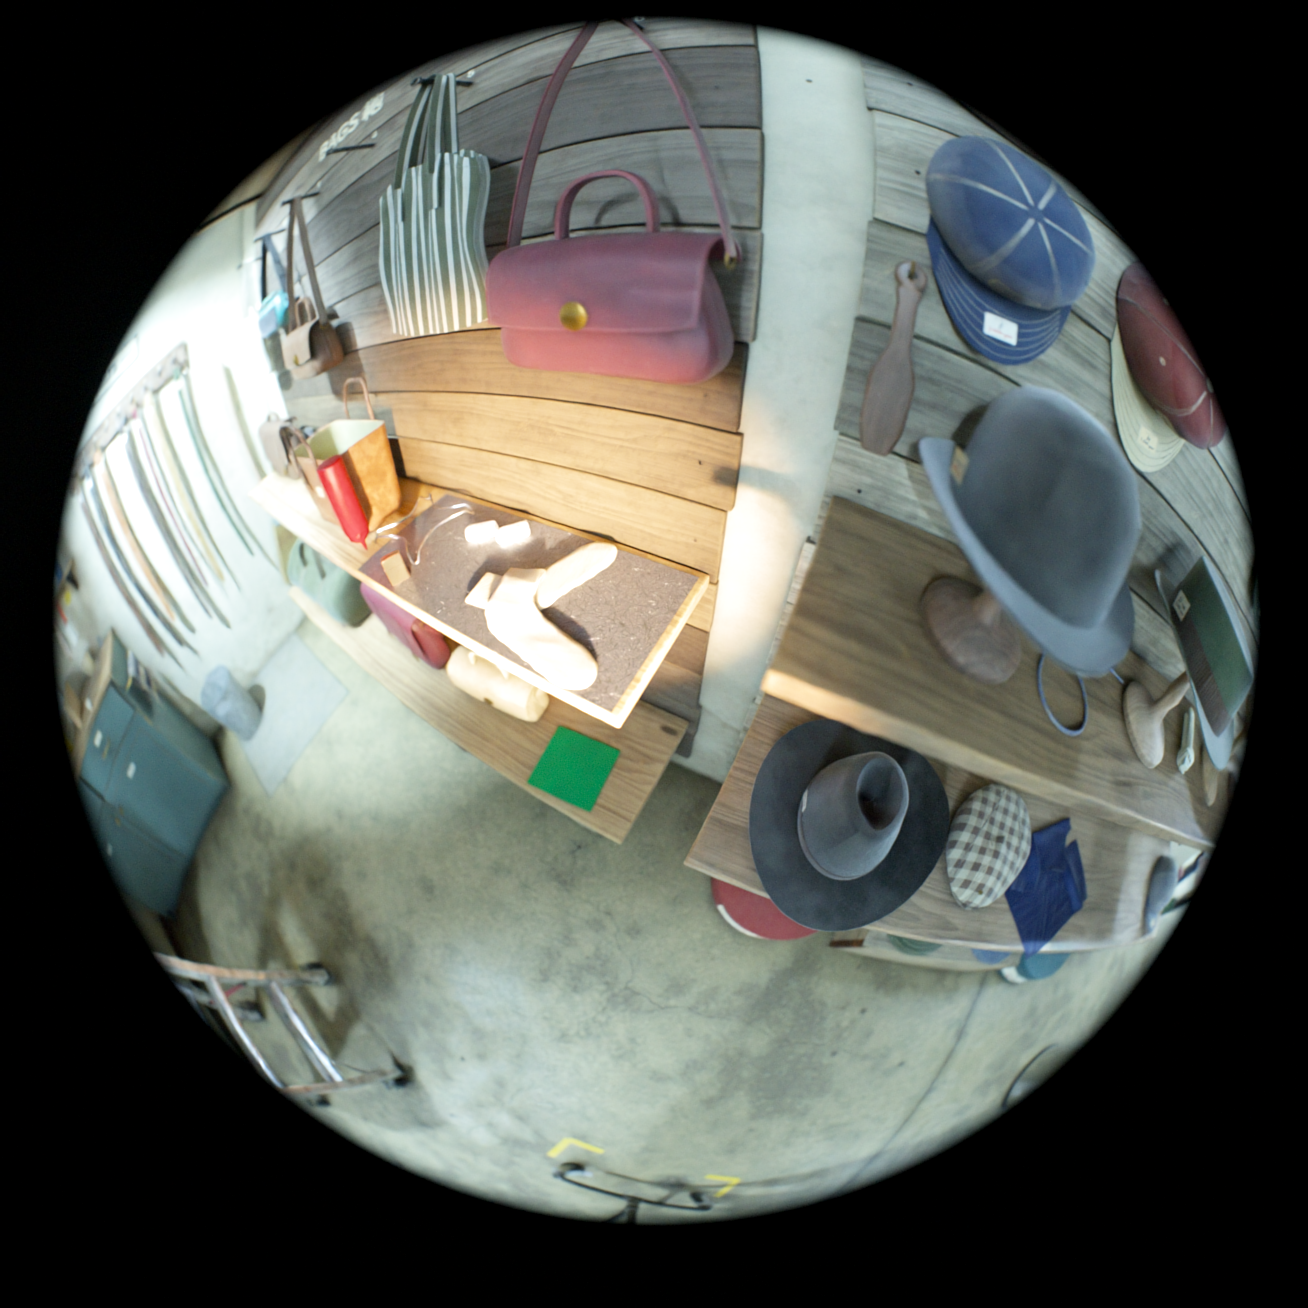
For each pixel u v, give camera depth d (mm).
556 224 296
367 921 892
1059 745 252
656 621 606
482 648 575
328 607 1113
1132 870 359
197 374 638
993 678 294
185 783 784
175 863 611
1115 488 129
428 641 1024
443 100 128
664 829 1191
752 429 491
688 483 573
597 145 245
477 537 722
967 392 305
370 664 1118
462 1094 521
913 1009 708
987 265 158
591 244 286
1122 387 162
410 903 968
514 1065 649
